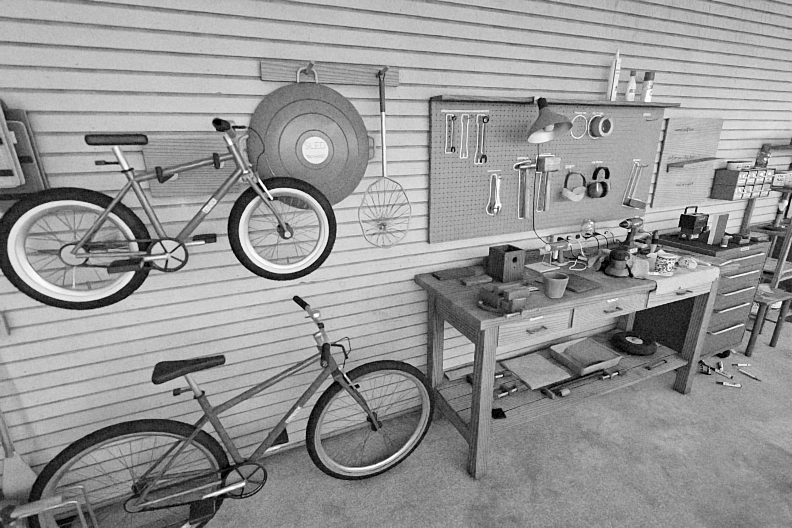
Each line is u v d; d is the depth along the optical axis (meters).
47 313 1.481
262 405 1.944
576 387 2.183
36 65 1.276
